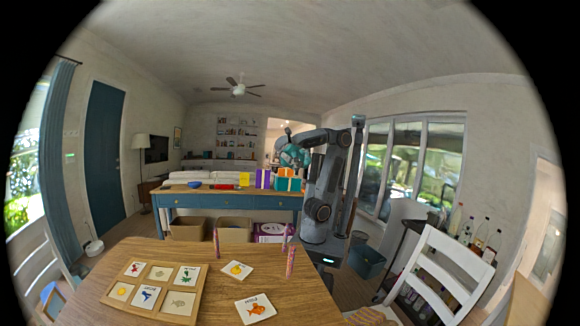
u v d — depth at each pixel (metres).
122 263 0.373
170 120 3.348
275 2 0.656
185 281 0.392
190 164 4.794
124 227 1.808
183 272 0.424
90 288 0.208
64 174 0.547
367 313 0.612
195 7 0.502
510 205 0.519
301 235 0.869
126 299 0.257
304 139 0.627
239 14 0.819
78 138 0.652
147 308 0.262
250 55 1.865
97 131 0.993
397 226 1.601
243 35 1.280
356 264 1.663
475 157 0.984
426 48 0.682
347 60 1.725
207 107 4.562
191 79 2.476
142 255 0.451
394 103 2.268
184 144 4.573
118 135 1.525
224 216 1.860
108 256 0.368
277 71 2.491
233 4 0.621
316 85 2.990
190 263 0.473
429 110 1.555
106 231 1.512
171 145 3.787
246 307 0.361
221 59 1.892
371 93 2.700
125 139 1.751
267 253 0.620
